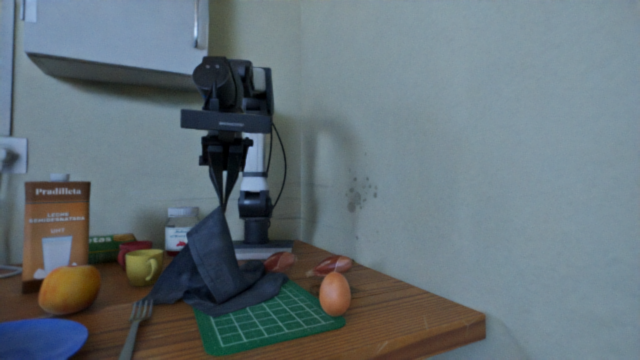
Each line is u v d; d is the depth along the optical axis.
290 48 1.113
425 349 0.407
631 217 0.336
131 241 0.727
